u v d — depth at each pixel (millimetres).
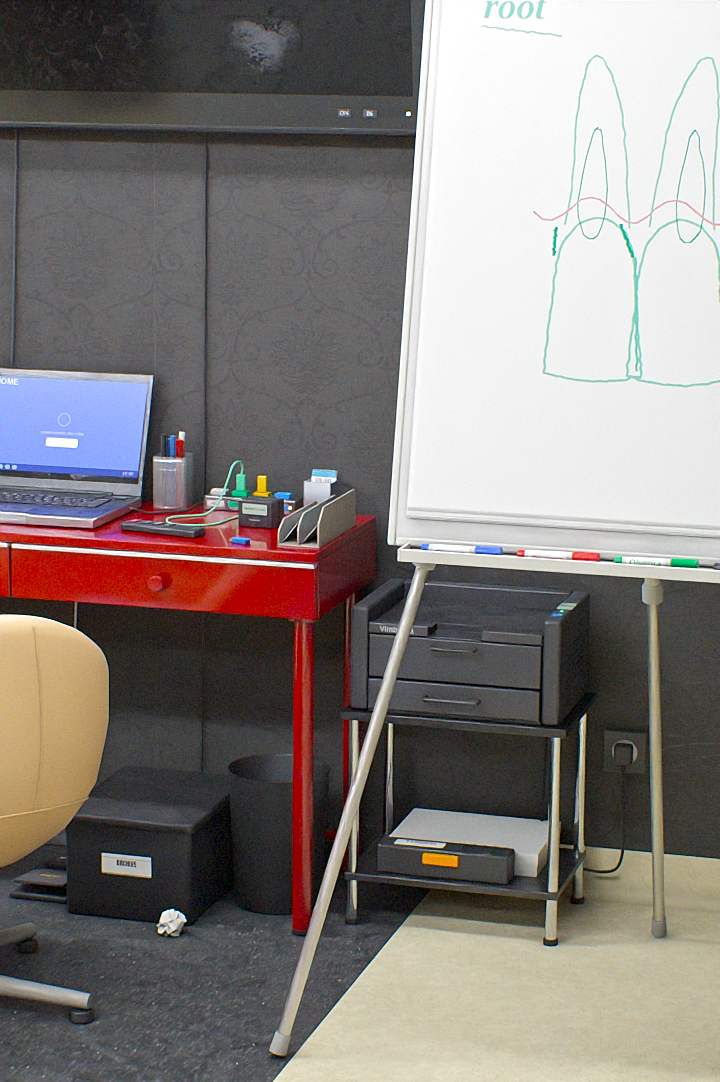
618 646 5002
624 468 4123
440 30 4230
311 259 5033
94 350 5195
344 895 5095
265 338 5089
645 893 5075
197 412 5157
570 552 4109
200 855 4936
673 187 4117
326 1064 4258
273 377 5099
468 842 4948
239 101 4937
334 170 4988
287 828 4934
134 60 4970
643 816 5050
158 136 5075
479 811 5144
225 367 5124
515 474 4171
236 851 4995
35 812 4234
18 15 5007
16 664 4122
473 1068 4247
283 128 4928
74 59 5003
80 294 5182
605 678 5021
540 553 4117
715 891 5035
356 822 4892
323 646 5173
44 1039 4350
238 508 4933
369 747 4250
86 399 5166
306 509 4904
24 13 5002
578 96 4163
